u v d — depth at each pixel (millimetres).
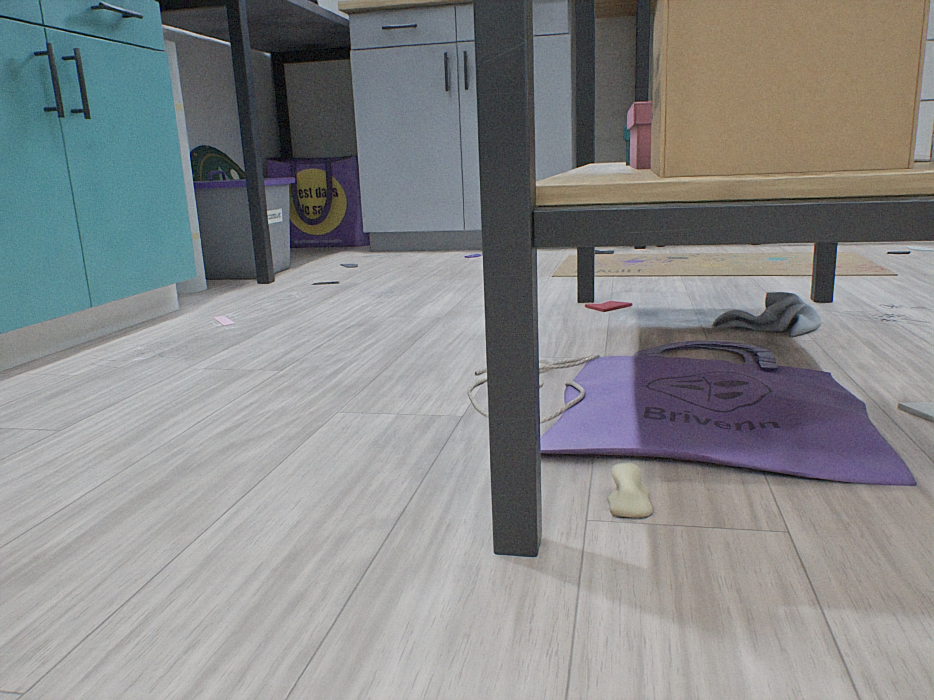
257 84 3246
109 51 1538
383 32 2661
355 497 784
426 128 2714
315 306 1852
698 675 497
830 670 497
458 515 735
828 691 478
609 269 2211
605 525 703
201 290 2166
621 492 709
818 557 633
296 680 509
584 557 649
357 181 3080
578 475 814
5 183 1284
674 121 631
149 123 1669
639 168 963
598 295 1837
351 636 554
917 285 1790
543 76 2587
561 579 617
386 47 2687
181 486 830
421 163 2750
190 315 1806
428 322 1614
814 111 608
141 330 1659
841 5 585
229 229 2302
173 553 685
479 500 765
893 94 593
